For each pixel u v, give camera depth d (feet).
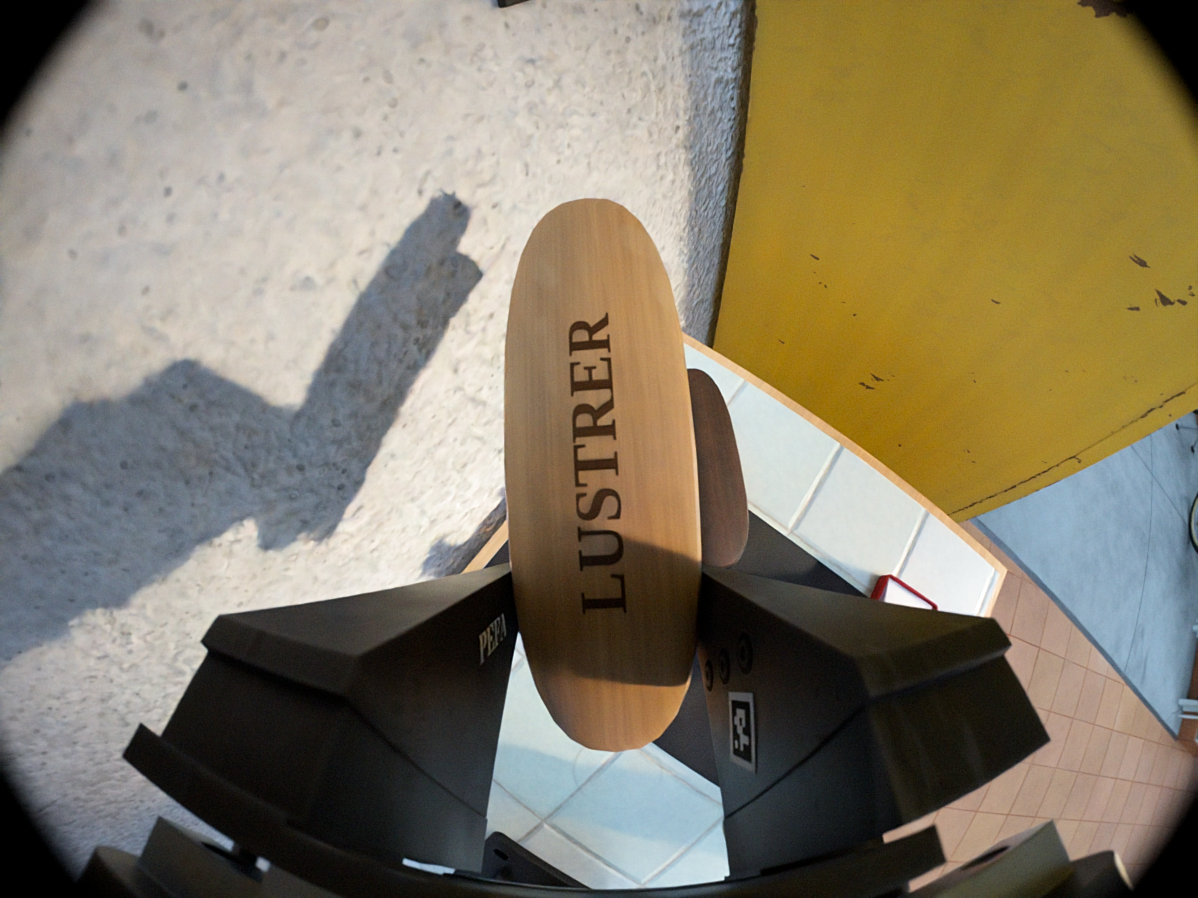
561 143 0.517
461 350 0.646
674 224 0.936
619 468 0.336
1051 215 0.383
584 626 0.321
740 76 0.695
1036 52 0.183
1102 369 0.459
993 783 1.990
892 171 0.619
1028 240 0.467
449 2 0.239
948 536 0.873
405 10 0.217
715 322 1.723
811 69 0.540
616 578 0.324
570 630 0.322
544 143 0.495
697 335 1.624
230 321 0.301
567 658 0.319
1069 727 1.896
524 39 0.339
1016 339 0.650
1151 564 2.161
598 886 0.648
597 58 0.434
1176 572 1.900
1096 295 0.388
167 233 0.189
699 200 0.953
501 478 1.020
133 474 0.253
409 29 0.239
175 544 0.335
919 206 0.635
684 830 0.700
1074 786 1.506
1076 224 0.344
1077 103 0.189
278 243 0.302
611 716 0.309
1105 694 1.840
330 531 0.607
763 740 0.173
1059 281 0.456
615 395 0.343
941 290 0.751
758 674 0.196
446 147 0.389
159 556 0.313
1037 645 2.461
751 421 1.069
